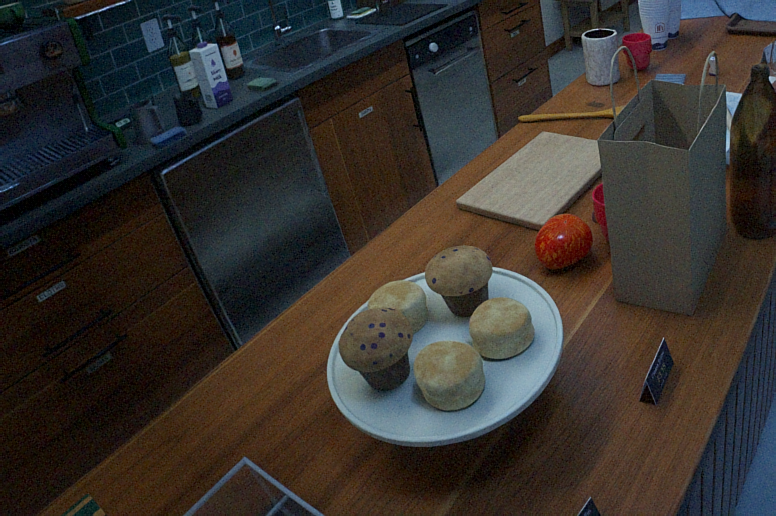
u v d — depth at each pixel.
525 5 3.217
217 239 1.670
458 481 0.588
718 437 0.907
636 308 0.831
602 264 0.927
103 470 0.573
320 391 0.706
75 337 1.261
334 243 2.129
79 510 0.526
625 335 0.785
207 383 0.708
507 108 3.170
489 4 2.932
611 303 0.845
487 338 0.615
